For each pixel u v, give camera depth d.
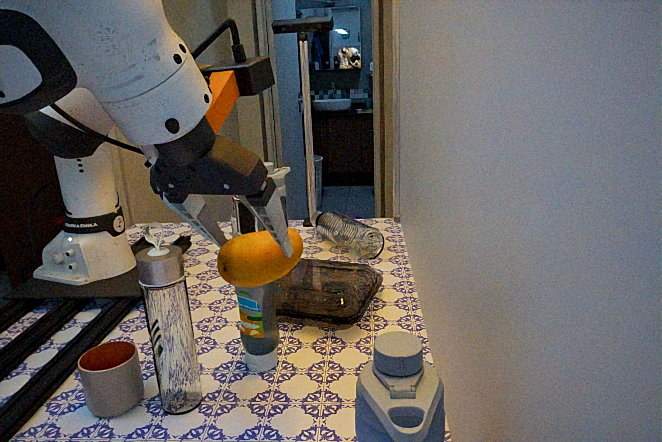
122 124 0.414
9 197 2.076
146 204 1.930
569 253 0.252
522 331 0.332
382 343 0.388
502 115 0.369
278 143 3.348
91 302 1.062
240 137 3.249
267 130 3.219
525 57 0.314
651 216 0.179
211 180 0.478
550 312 0.280
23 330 0.957
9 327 0.971
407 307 0.979
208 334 0.913
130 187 1.808
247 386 0.759
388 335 0.399
